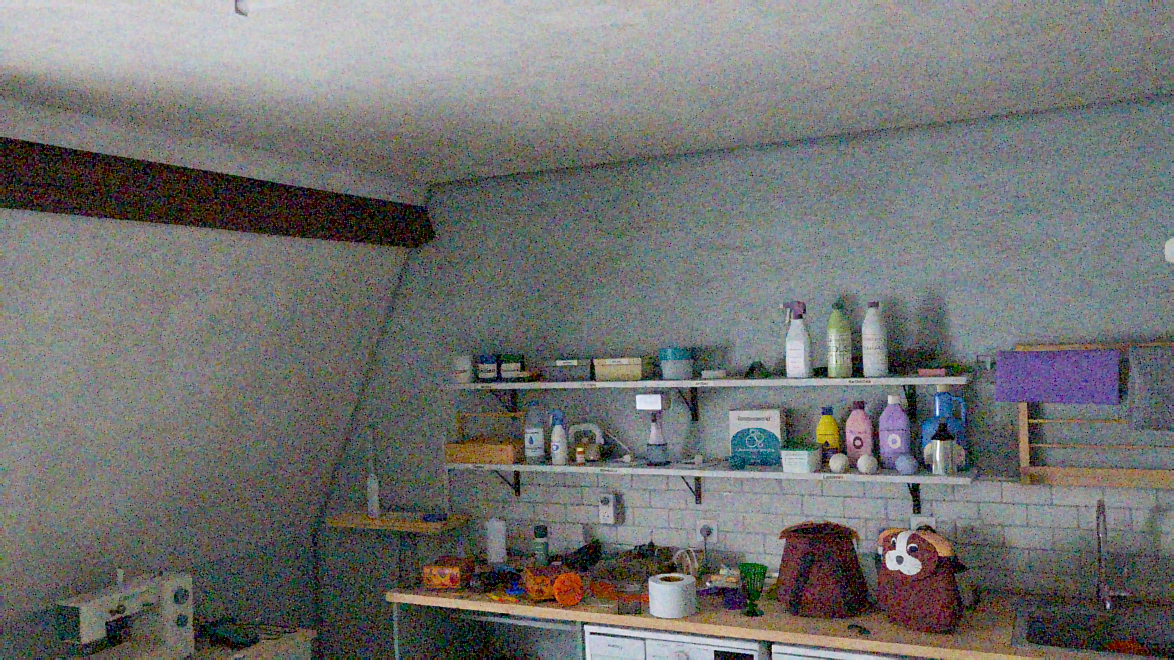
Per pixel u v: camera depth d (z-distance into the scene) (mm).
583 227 3965
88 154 2818
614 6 2021
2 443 2968
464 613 3938
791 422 3608
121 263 3072
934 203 3384
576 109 2946
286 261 3701
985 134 3312
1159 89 3007
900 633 2916
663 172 3813
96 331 3094
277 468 4158
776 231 3623
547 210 4035
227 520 4014
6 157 2577
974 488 3339
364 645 4469
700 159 3747
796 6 2068
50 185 2653
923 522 3405
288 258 3703
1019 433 3259
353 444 4483
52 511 3232
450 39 2202
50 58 2239
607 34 2210
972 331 3337
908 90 2876
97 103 2662
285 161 3493
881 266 3463
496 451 3874
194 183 3131
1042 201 3240
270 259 3624
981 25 2261
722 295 3716
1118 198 3145
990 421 3316
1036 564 3259
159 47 2184
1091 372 2892
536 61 2407
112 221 2984
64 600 3144
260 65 2353
